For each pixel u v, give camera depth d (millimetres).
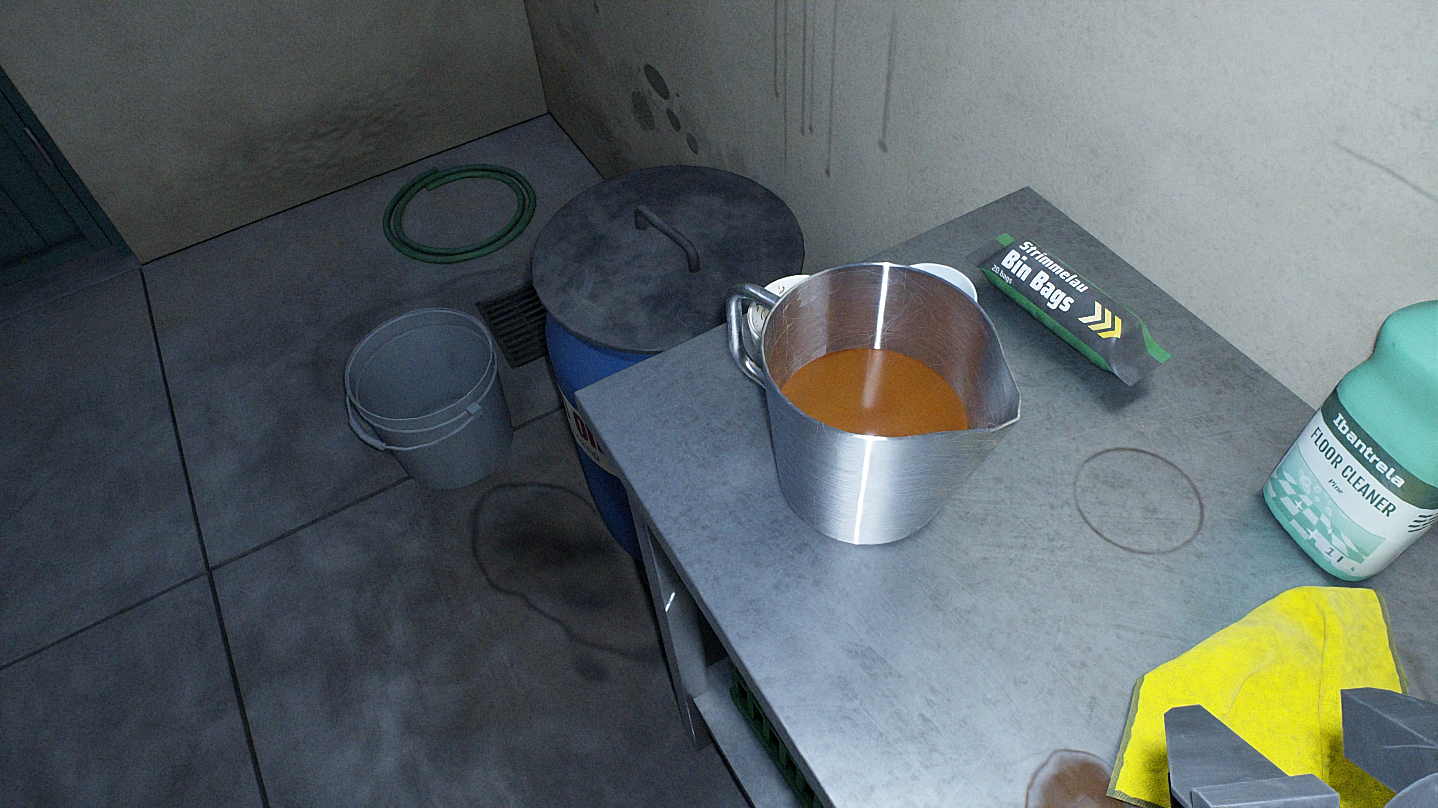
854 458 562
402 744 1441
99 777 1427
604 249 1242
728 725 1215
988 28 881
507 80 2396
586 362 1211
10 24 1744
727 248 1230
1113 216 843
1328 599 591
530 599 1592
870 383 670
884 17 1018
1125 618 617
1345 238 647
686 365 783
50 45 1805
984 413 607
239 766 1430
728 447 726
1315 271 680
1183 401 730
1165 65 721
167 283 2172
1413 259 609
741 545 670
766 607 638
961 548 658
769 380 572
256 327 2057
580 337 1153
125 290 2165
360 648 1549
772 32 1254
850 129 1185
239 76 2042
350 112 2235
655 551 909
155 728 1475
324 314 2071
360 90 2211
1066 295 744
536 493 1731
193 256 2230
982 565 649
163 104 1997
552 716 1458
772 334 620
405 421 1543
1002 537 662
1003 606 628
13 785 1424
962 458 566
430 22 2185
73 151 1963
